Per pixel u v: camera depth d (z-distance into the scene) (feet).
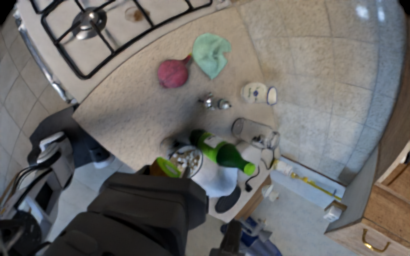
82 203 3.176
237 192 2.332
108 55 0.832
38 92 1.637
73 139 2.316
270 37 1.270
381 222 0.434
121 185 0.374
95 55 0.763
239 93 1.648
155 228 0.252
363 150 1.168
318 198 3.146
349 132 1.261
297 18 0.853
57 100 2.108
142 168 0.590
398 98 0.416
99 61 0.805
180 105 1.257
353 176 1.562
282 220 3.806
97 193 3.483
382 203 0.525
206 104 1.291
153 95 1.078
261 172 2.783
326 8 0.553
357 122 1.075
